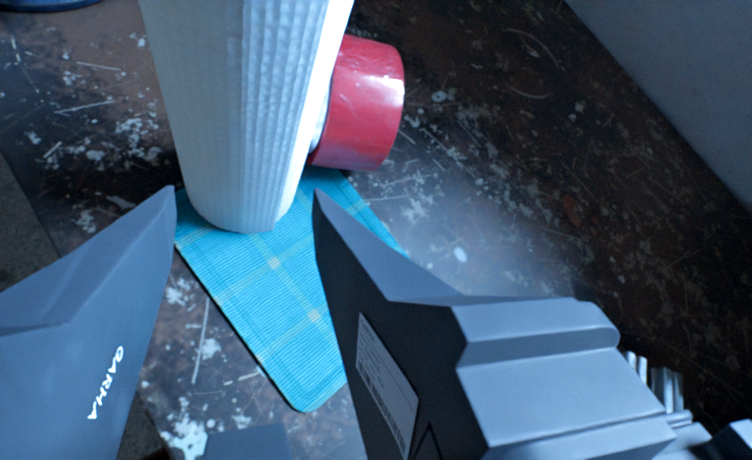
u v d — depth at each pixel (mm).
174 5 129
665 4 494
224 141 192
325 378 287
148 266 93
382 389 83
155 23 144
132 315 86
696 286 439
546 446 52
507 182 411
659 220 460
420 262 347
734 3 447
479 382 56
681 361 395
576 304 64
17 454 52
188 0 125
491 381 57
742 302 452
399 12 455
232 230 300
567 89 497
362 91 273
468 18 489
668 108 543
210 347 275
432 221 366
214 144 196
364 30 428
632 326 392
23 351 52
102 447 77
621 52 556
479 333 56
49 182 282
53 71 311
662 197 476
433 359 64
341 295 102
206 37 136
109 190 292
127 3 353
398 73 286
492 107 445
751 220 513
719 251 472
